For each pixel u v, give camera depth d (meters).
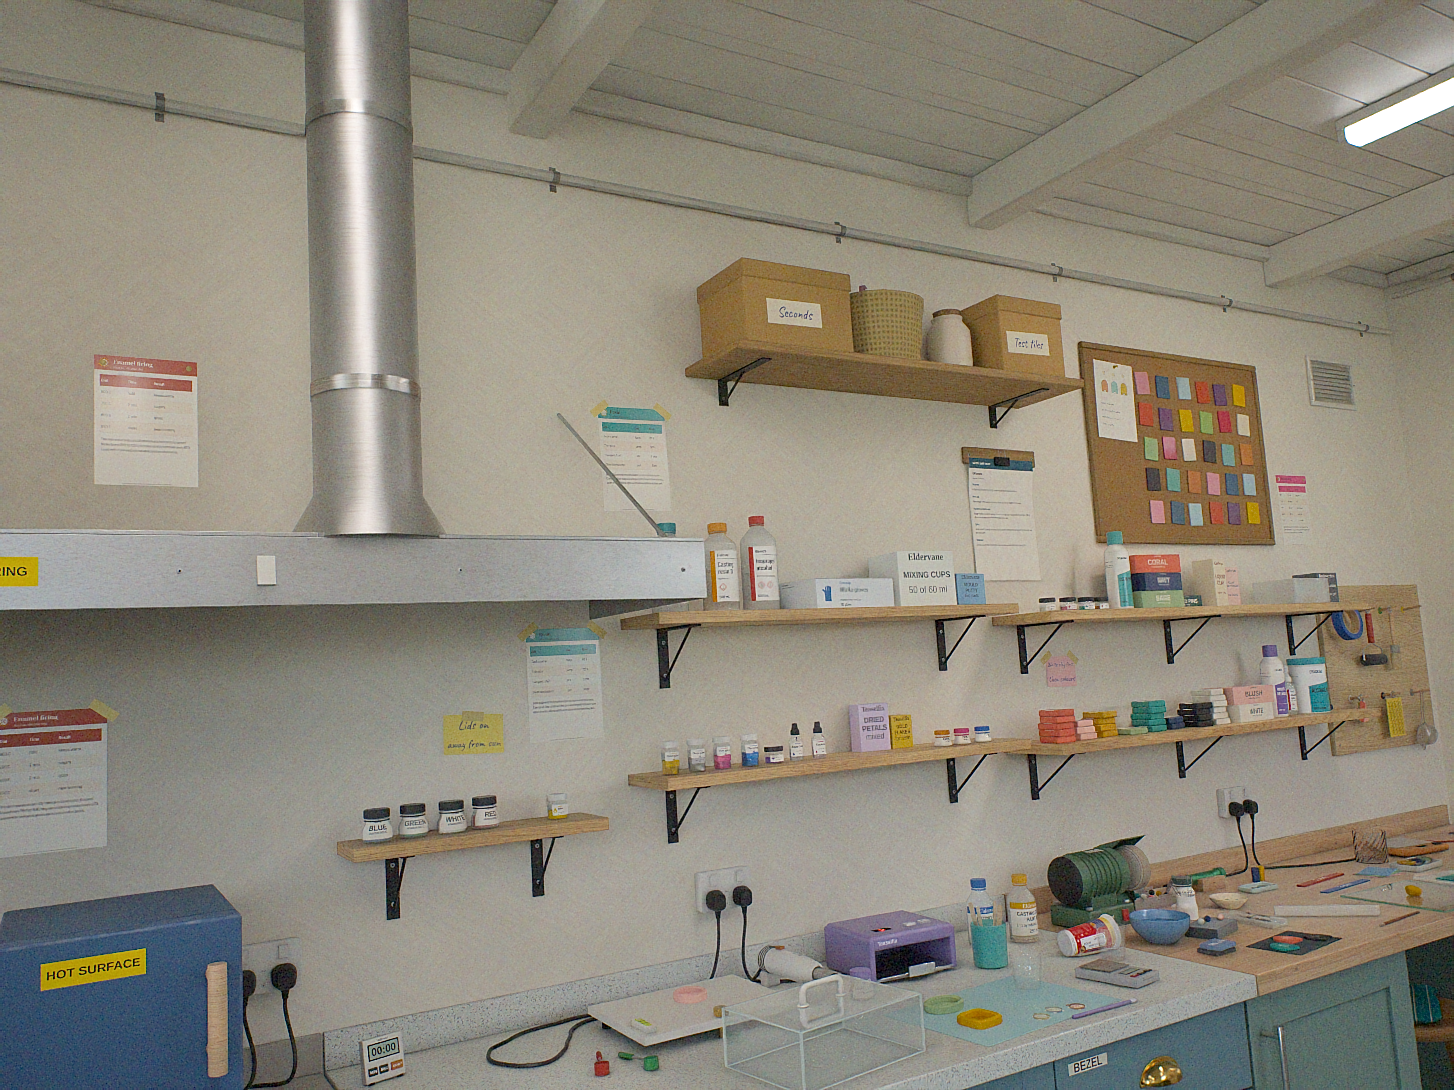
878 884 2.435
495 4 1.993
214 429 1.871
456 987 1.957
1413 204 3.058
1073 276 2.974
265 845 1.831
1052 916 2.520
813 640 2.429
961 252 2.768
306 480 1.936
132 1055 1.366
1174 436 3.113
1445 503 3.610
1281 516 3.333
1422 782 3.533
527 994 2.002
